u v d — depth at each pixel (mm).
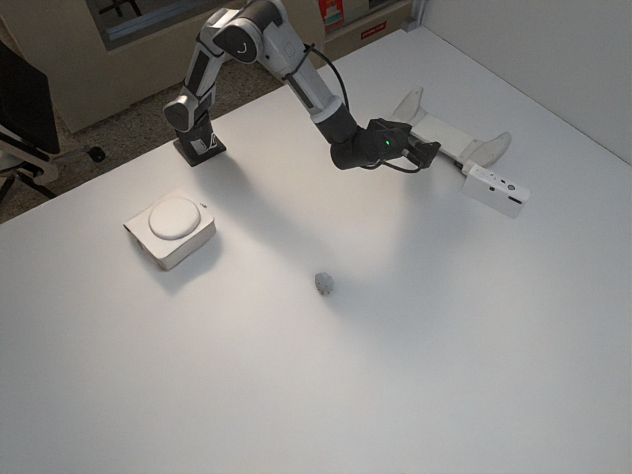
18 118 1620
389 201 953
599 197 953
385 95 1124
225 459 697
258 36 664
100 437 716
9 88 1668
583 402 736
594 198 952
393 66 1182
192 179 989
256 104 1112
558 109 1071
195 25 2372
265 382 758
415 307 826
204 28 713
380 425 721
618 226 914
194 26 2372
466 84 1143
